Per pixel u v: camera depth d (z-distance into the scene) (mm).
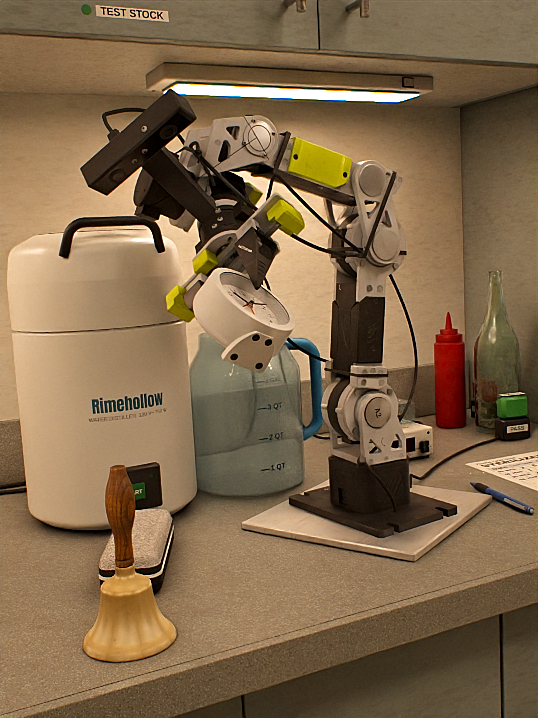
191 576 868
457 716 852
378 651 762
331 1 1069
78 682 663
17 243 1247
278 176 890
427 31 1140
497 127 1503
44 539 1009
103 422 987
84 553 954
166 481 1033
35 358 993
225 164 855
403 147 1543
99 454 991
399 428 992
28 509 1135
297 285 1470
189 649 708
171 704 672
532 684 897
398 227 974
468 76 1285
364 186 935
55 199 1266
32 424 1016
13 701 639
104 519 1002
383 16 1106
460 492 1076
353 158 1496
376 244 950
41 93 1241
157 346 1011
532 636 890
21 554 961
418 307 1594
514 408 1368
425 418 1583
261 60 1102
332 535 941
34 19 907
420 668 824
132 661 693
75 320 969
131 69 1114
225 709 728
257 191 936
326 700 776
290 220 795
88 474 994
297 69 1169
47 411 996
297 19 1050
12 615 796
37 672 683
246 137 861
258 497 1134
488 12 1184
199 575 870
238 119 857
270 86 1160
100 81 1179
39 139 1247
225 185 887
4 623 779
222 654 696
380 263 957
